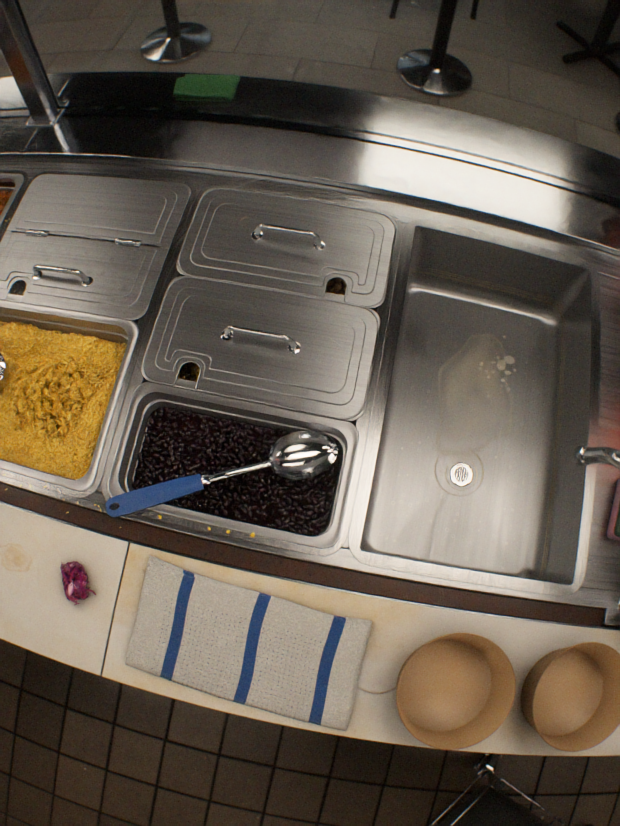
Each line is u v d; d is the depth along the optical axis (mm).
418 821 1436
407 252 924
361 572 786
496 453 1000
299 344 864
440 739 670
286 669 728
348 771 1490
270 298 893
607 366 874
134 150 972
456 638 730
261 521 839
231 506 843
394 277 910
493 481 986
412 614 760
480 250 962
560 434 958
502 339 1065
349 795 1466
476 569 939
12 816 1389
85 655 733
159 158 965
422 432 1010
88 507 798
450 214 951
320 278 901
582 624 767
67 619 748
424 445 1003
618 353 881
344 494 808
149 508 798
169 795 1451
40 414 853
